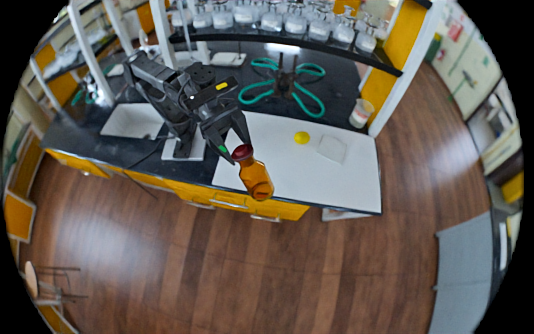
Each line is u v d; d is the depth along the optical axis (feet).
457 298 2.441
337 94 3.108
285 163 2.470
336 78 3.330
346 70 3.504
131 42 9.734
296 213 2.891
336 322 3.672
